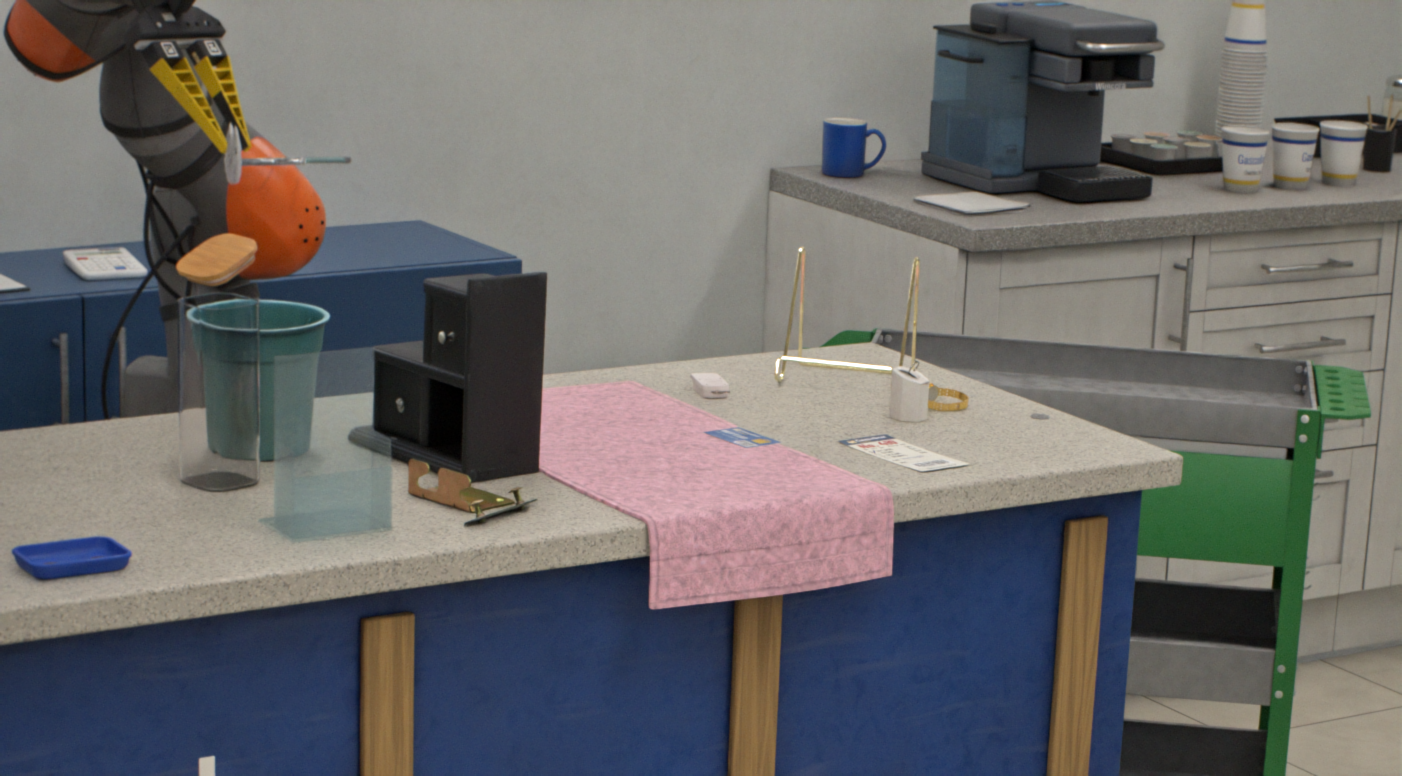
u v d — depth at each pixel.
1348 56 6.596
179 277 4.299
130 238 5.263
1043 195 5.764
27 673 3.280
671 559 3.601
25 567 3.301
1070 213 5.605
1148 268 5.704
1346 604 6.310
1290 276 5.905
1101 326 5.693
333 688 3.484
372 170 5.468
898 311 5.632
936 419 4.102
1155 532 4.961
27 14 3.847
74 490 3.610
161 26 3.527
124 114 4.063
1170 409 4.900
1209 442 4.912
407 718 3.532
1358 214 5.888
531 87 5.589
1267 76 6.492
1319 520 6.124
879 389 4.242
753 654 3.764
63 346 4.822
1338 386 5.065
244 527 3.500
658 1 5.676
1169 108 6.377
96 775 3.357
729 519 3.636
